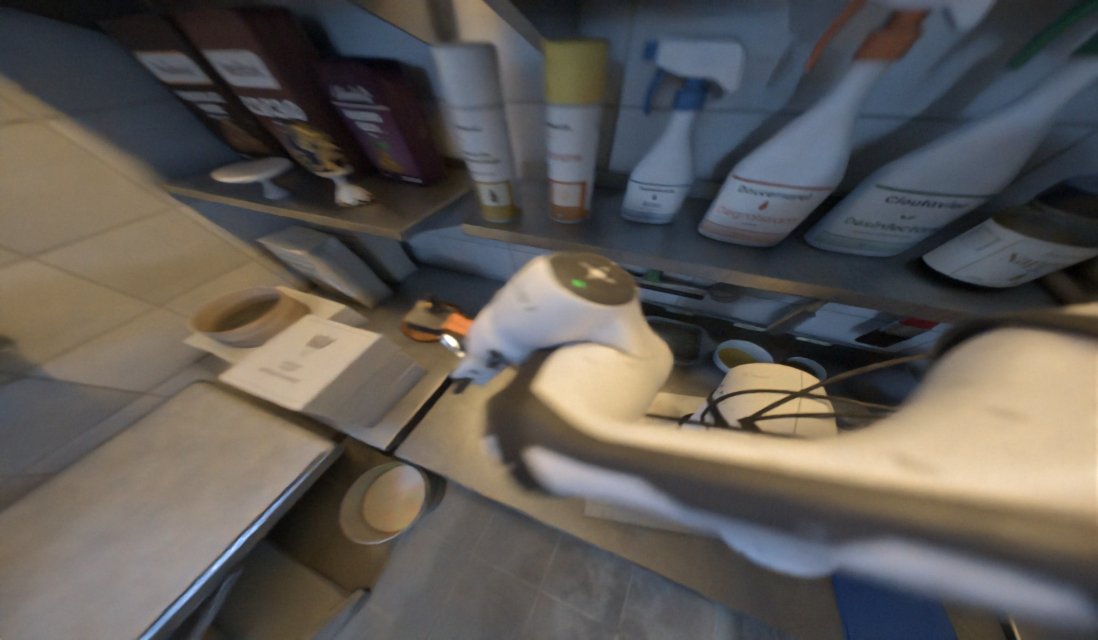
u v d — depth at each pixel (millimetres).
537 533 1136
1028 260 260
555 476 143
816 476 87
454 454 593
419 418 694
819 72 308
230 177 457
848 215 316
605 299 171
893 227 306
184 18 398
